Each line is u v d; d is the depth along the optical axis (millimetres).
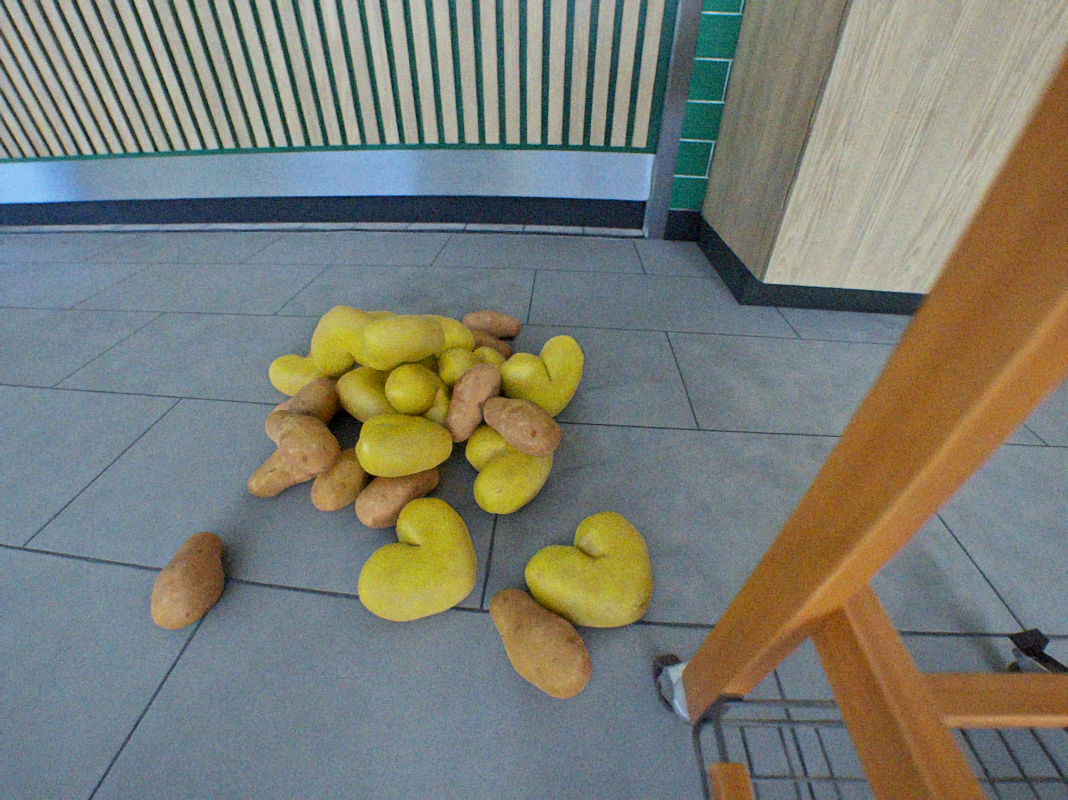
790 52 764
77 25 1125
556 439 504
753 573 228
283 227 1483
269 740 341
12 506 524
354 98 1220
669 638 412
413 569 410
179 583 385
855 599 180
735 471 587
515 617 385
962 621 413
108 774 316
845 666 173
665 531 512
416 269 1155
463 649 405
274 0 1083
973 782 127
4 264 1254
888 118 672
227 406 696
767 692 371
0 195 1480
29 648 388
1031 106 636
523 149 1277
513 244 1309
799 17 731
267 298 1022
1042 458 596
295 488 562
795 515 192
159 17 1119
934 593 438
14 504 527
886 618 172
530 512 536
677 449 622
